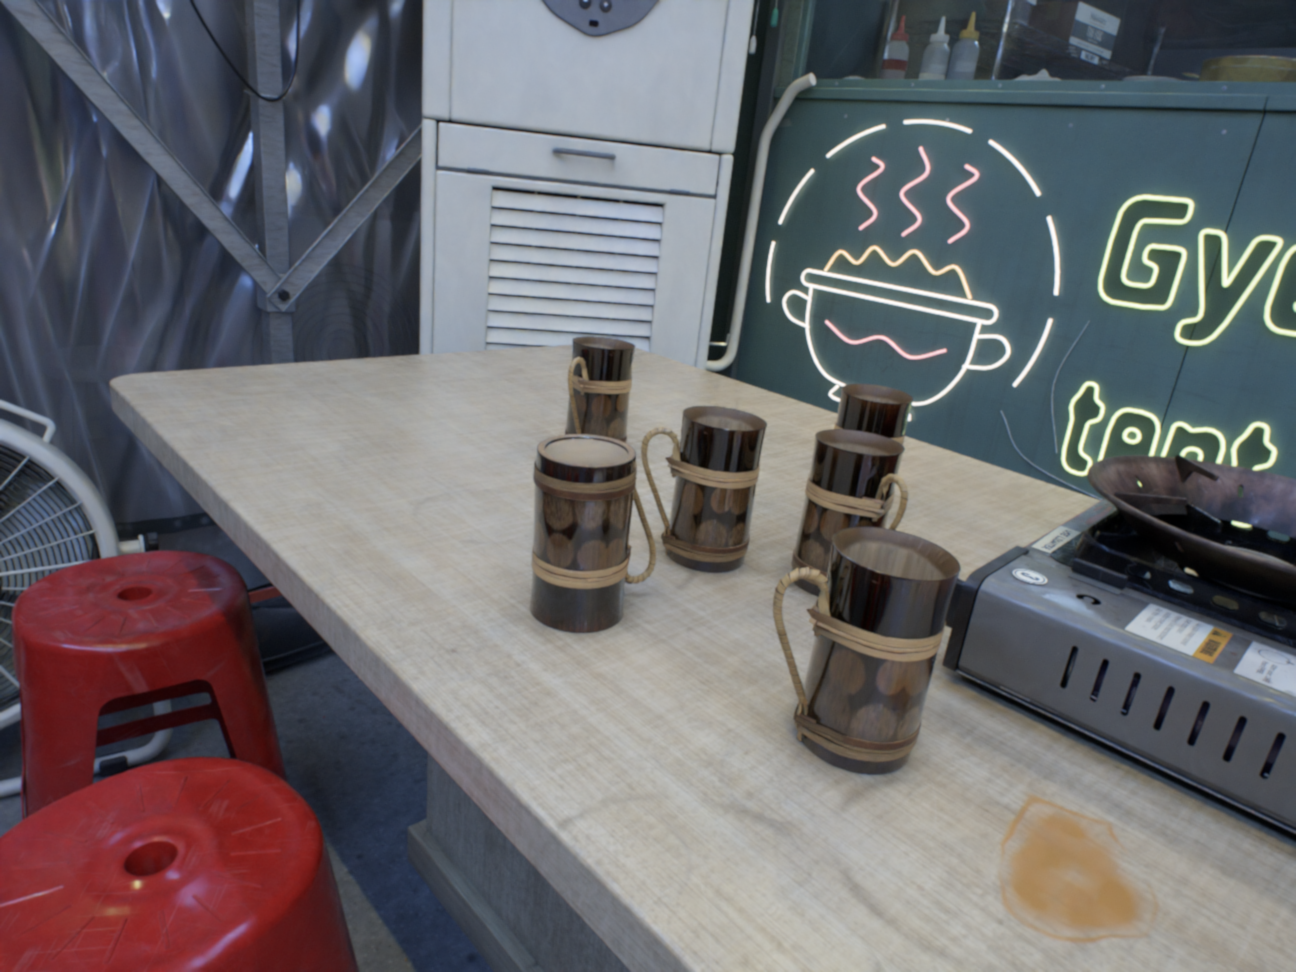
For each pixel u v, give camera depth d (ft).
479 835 4.058
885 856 1.584
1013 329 6.071
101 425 9.947
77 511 4.629
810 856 1.564
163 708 5.077
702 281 5.920
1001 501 3.553
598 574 2.163
